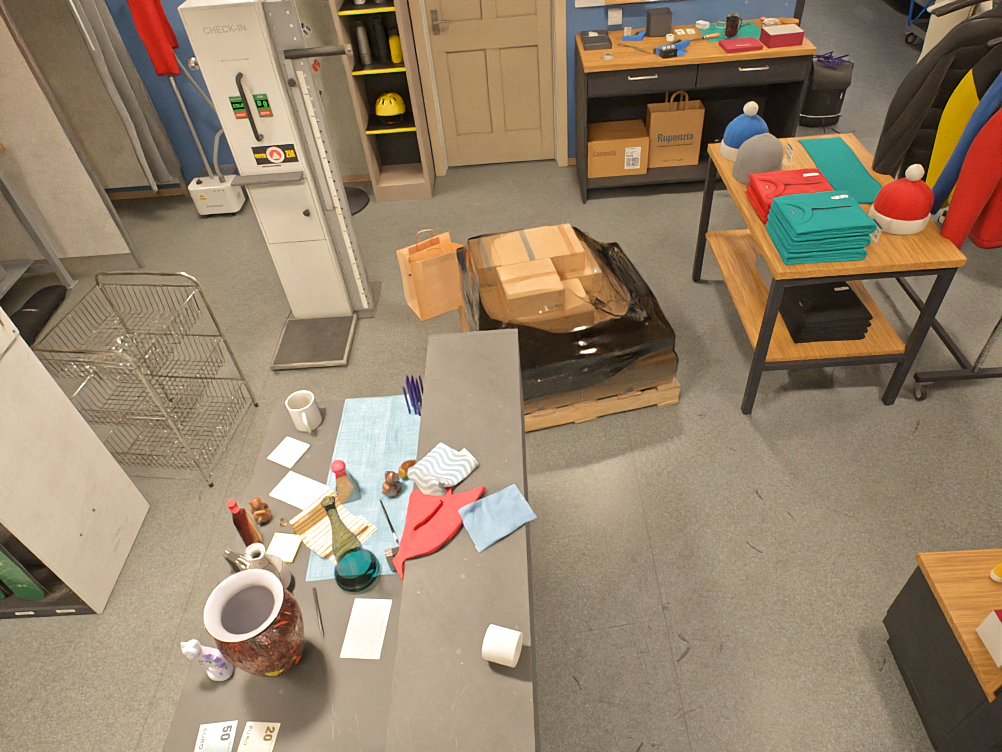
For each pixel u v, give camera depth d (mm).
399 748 1103
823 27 6677
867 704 2128
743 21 4248
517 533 1385
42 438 2295
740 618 2360
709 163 3307
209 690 1435
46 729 2250
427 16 4309
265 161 3108
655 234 4177
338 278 3575
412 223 4480
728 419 3034
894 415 2983
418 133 4388
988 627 1767
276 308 3891
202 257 4353
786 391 3134
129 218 4806
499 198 4642
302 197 3240
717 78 3952
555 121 4775
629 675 2245
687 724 2123
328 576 1612
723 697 2174
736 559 2527
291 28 2771
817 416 3010
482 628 1242
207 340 3719
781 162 2935
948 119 2689
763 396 3121
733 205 4361
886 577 2433
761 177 2800
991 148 2330
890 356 2829
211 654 1403
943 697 1922
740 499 2719
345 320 3687
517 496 1449
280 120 2977
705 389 3180
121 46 4116
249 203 4844
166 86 4472
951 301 3518
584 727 2138
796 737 2074
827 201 2526
